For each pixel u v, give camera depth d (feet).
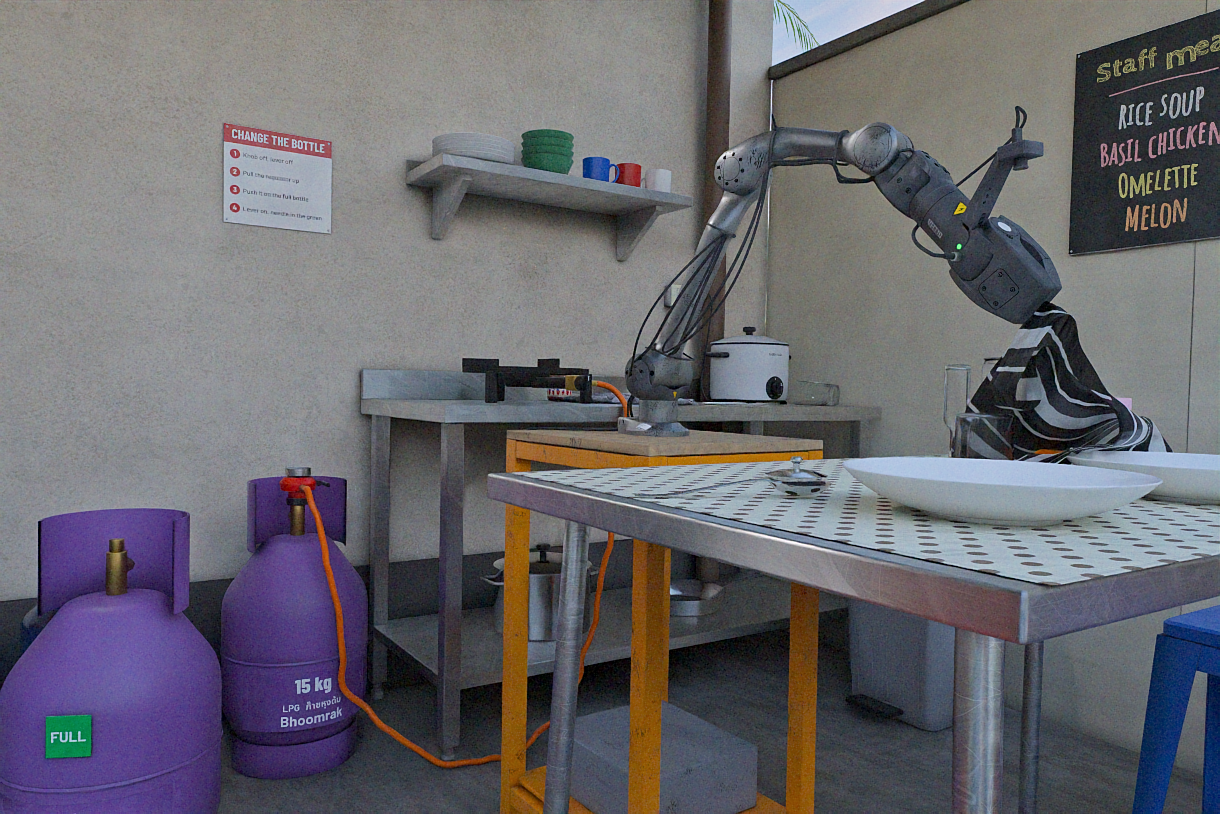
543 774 5.069
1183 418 6.496
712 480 3.153
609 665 8.593
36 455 6.328
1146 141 6.677
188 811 4.420
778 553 1.989
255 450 7.149
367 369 7.552
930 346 8.328
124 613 4.373
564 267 8.699
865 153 3.869
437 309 7.975
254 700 5.935
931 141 8.323
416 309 7.864
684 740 4.782
